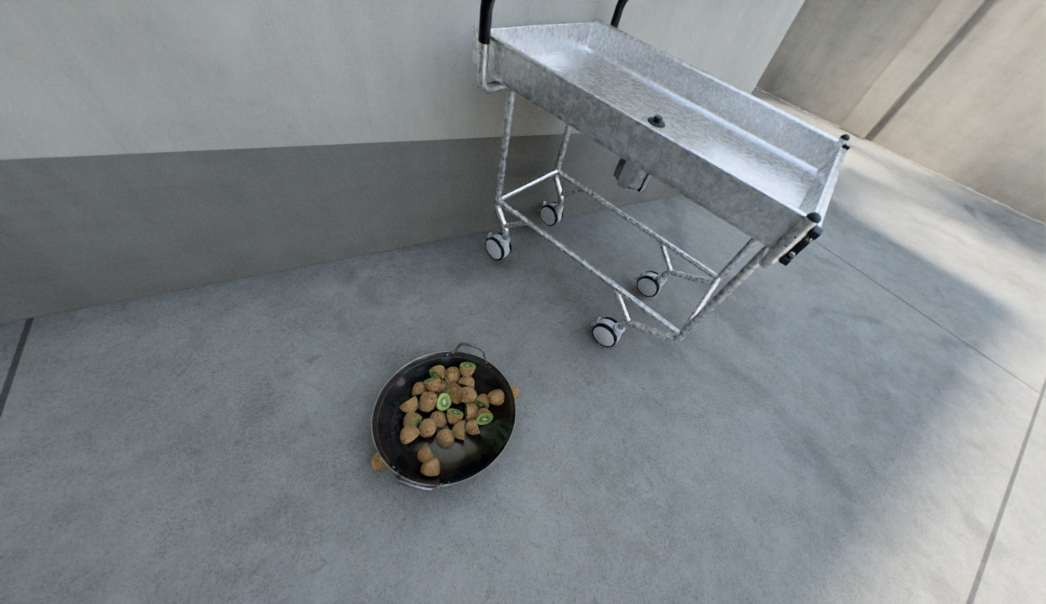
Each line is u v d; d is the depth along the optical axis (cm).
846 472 116.1
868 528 104.7
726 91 104.5
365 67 95.0
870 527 105.0
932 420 140.1
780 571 92.0
